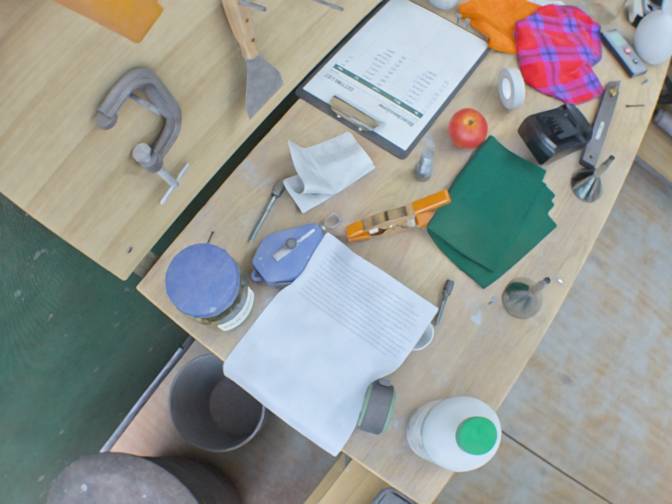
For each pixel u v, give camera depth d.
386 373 0.713
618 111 0.868
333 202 0.817
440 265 0.783
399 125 0.853
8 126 0.384
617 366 1.573
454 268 0.781
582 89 0.878
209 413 1.553
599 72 0.896
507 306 0.755
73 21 0.377
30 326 0.790
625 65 0.884
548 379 1.572
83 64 0.422
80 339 0.967
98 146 0.514
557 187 0.820
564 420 1.528
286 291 0.766
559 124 0.781
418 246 0.793
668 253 1.690
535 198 0.804
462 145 0.807
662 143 1.601
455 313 0.760
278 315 0.763
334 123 0.861
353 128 0.854
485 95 0.876
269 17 0.635
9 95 0.364
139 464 1.004
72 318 0.899
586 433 1.510
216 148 0.737
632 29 0.938
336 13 0.779
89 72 0.436
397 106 0.865
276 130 0.860
